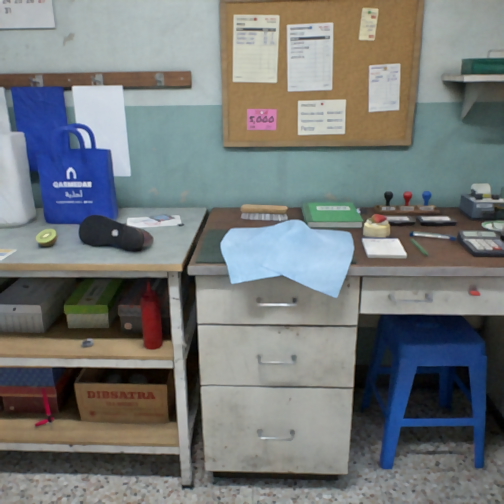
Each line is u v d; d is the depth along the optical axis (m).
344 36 1.734
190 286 2.014
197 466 1.774
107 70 1.824
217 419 1.571
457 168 1.875
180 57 1.798
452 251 1.458
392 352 1.712
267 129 1.846
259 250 1.464
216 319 1.459
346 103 1.805
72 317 1.686
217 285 1.424
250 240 1.538
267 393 1.531
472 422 1.699
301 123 1.833
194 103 1.847
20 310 1.644
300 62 1.767
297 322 1.449
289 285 1.413
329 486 1.681
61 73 1.821
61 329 1.693
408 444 1.862
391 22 1.713
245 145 1.866
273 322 1.453
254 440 1.590
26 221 1.770
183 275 1.853
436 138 1.844
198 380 1.979
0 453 1.849
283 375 1.508
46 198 1.750
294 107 1.818
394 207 1.846
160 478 1.724
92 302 1.683
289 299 1.427
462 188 1.898
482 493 1.644
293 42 1.748
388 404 1.718
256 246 1.498
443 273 1.355
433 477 1.711
